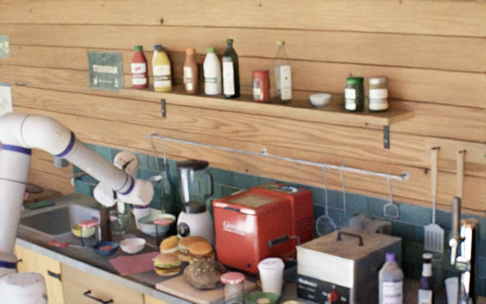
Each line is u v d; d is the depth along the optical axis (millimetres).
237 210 3418
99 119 4650
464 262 2903
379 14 3275
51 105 4963
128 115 4464
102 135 4655
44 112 5029
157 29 4191
